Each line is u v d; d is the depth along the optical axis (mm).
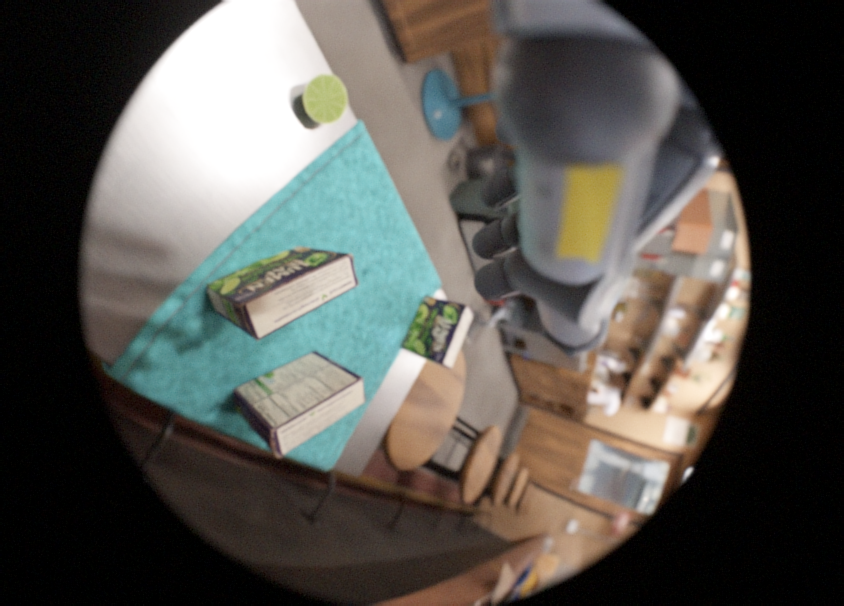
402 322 402
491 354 2848
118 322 165
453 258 1959
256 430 207
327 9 951
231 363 229
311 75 243
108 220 152
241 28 188
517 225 104
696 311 1928
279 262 221
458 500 2916
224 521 578
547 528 2886
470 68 1587
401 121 1363
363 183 308
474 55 1517
